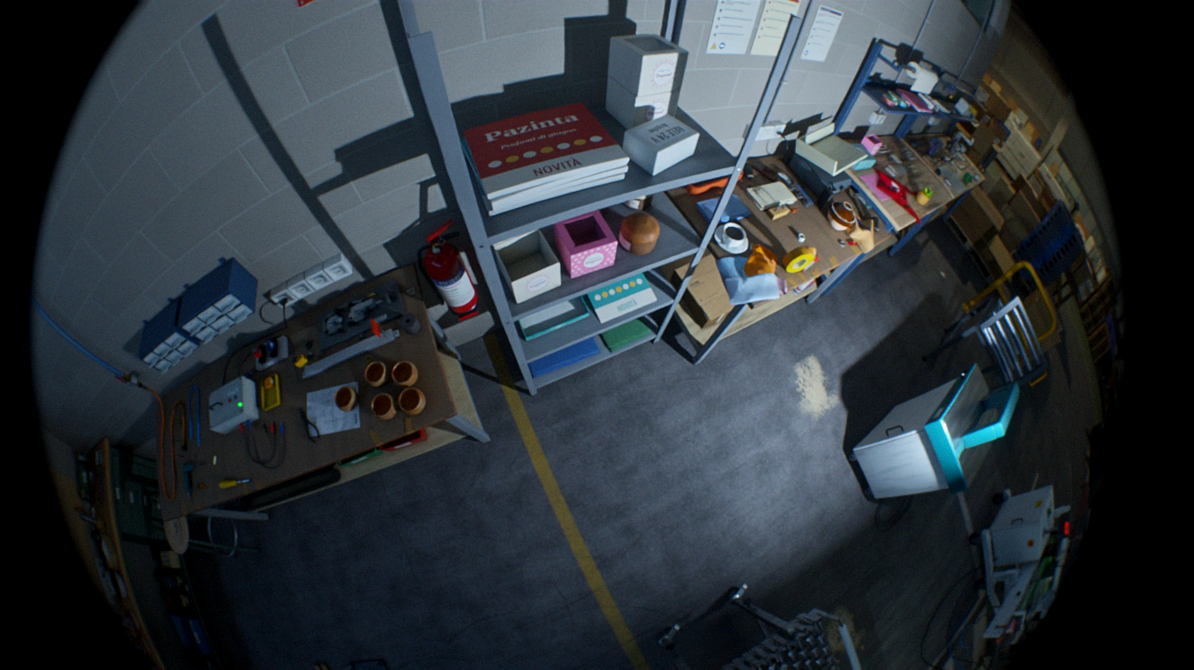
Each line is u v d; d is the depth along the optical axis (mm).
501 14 697
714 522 1684
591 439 1885
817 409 1945
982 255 2474
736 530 1659
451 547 1612
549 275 1132
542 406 1959
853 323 2215
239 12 329
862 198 2356
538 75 912
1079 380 1839
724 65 1089
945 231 2801
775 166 1658
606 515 1711
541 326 1587
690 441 1879
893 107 1248
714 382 2027
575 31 818
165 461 888
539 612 1479
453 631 1403
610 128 992
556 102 1024
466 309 1527
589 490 1767
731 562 1582
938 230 2789
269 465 966
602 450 1860
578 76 964
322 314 1221
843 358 2095
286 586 1382
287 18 430
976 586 1157
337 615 1359
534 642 1402
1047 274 1984
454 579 1536
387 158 929
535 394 1976
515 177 786
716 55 1037
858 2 839
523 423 1916
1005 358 1277
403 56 687
